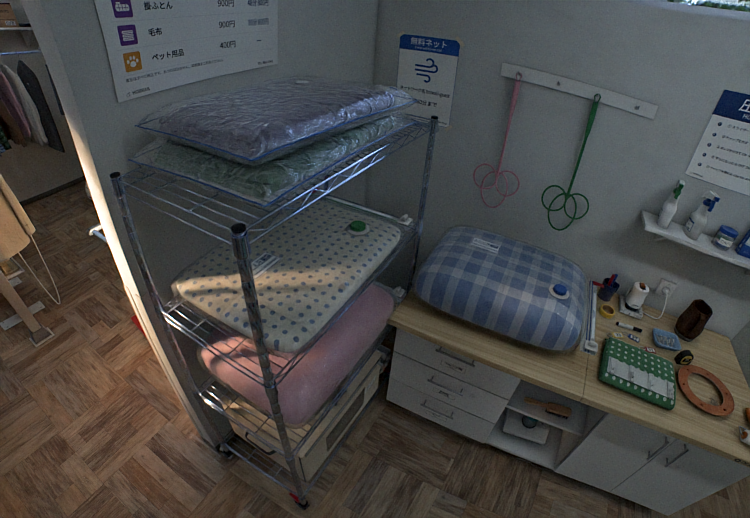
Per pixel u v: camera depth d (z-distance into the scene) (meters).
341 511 1.488
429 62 1.606
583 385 1.251
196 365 1.345
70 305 2.282
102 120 0.734
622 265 1.637
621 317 1.564
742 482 1.577
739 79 1.042
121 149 0.809
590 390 1.232
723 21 0.990
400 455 1.741
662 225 1.334
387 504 1.531
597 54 1.246
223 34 0.936
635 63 1.190
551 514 1.487
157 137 0.894
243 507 1.444
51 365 1.865
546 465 1.608
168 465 1.540
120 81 0.732
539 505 1.527
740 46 0.999
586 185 1.549
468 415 1.641
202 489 1.478
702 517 1.441
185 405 1.444
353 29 1.476
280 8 1.081
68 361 1.910
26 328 2.057
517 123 1.567
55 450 1.482
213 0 0.854
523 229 1.818
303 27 1.215
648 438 1.205
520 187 1.716
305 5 1.172
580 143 1.471
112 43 0.678
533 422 1.733
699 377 1.276
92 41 0.644
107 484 1.405
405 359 1.640
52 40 0.590
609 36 1.188
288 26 1.150
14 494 1.306
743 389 1.226
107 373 1.896
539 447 1.687
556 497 1.556
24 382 1.745
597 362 1.342
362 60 1.634
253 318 0.703
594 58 1.261
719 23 0.997
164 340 1.154
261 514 1.431
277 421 0.942
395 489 1.594
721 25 0.997
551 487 1.601
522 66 1.423
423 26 1.524
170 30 0.788
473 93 1.591
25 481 1.353
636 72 1.205
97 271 2.612
